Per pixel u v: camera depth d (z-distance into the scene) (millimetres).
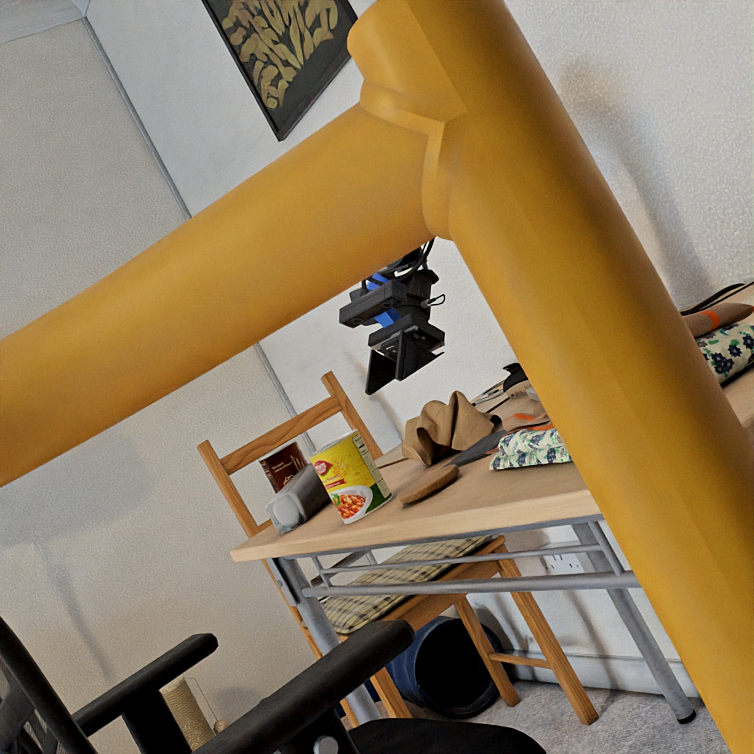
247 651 2906
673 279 1652
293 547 1490
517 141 467
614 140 1637
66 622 2739
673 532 456
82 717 1380
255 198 532
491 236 473
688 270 1618
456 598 2140
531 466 1063
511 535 2398
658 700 2104
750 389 861
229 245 536
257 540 1716
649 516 461
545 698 2421
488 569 2184
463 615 2487
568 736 2164
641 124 1578
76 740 928
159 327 564
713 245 1555
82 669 2719
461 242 491
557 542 2246
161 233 3187
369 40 487
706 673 466
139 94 3183
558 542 2241
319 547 1401
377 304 1517
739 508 454
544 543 2293
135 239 3147
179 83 2907
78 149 3161
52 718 920
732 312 956
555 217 464
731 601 451
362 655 978
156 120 3154
